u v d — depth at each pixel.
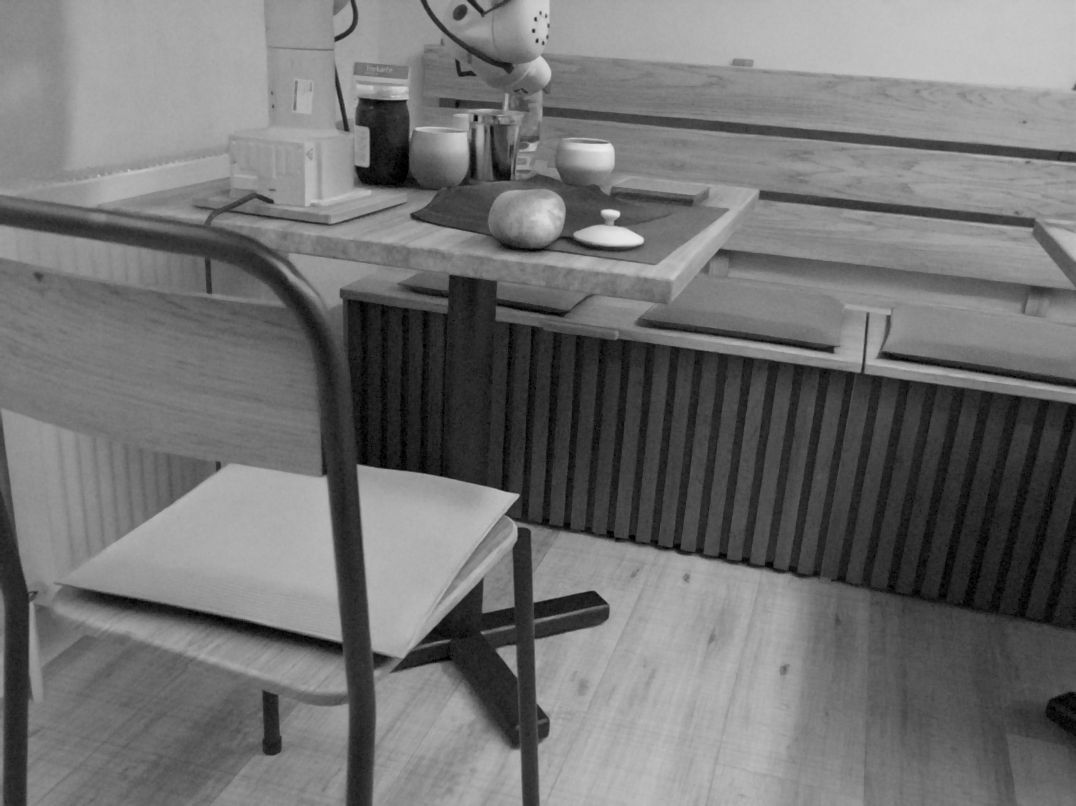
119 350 0.744
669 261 1.136
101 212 0.717
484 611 1.843
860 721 1.610
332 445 0.719
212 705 1.556
